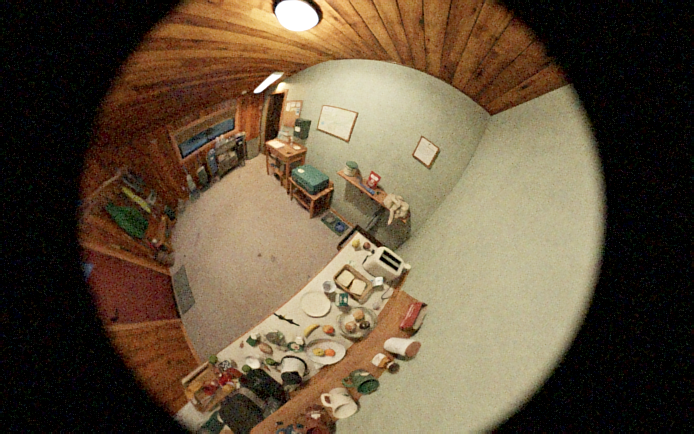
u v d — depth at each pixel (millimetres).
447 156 825
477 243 295
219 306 677
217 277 974
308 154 2050
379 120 1094
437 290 407
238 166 2608
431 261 693
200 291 589
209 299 629
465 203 580
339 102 1185
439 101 494
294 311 610
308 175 1826
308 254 1810
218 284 912
